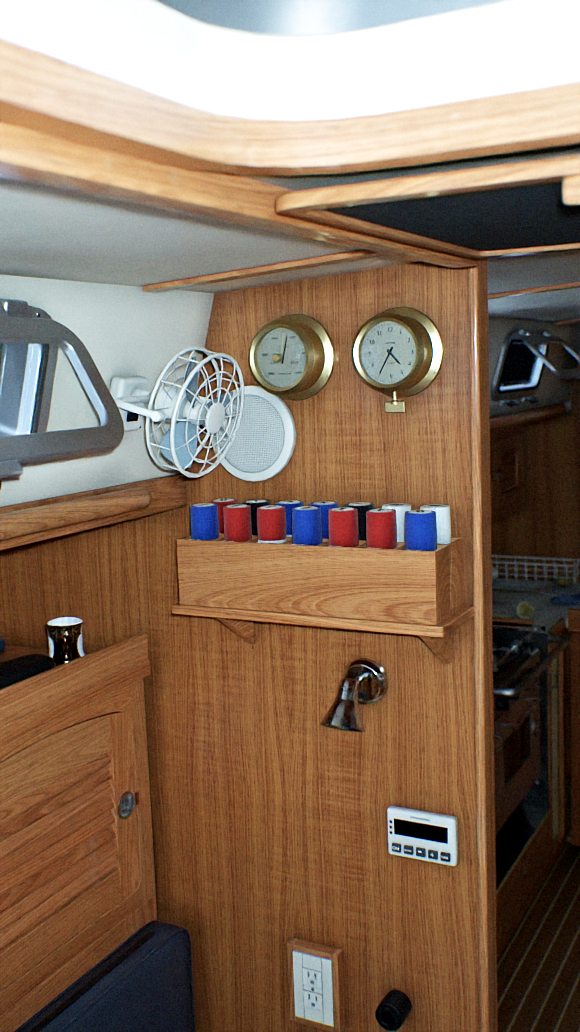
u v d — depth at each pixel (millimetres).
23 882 1558
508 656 3379
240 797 1757
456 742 1562
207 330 1668
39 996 1579
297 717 1685
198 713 1775
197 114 708
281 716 1699
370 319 1483
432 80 721
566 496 4151
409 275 1501
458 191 791
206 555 1570
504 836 3313
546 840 3478
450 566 1455
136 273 1339
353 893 1679
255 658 1707
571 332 3794
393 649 1590
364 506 1522
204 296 1632
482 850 1559
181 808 1819
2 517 1290
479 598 1510
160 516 1758
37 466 1401
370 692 1600
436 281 1483
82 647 1764
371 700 1601
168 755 1817
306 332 1543
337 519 1473
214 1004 1842
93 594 1847
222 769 1767
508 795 3133
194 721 1781
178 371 1630
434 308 1490
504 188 820
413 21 721
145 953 1707
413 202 872
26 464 1361
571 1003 2939
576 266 1768
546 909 3447
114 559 1815
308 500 1624
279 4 743
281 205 849
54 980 1608
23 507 1387
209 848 1802
